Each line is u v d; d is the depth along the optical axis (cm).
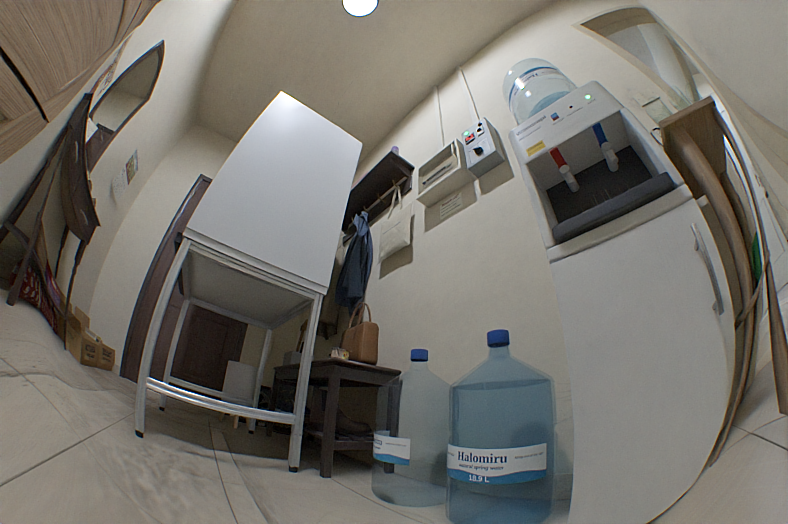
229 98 210.4
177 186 200.2
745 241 18.9
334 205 129.2
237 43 158.3
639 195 31.7
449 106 177.0
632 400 24.8
